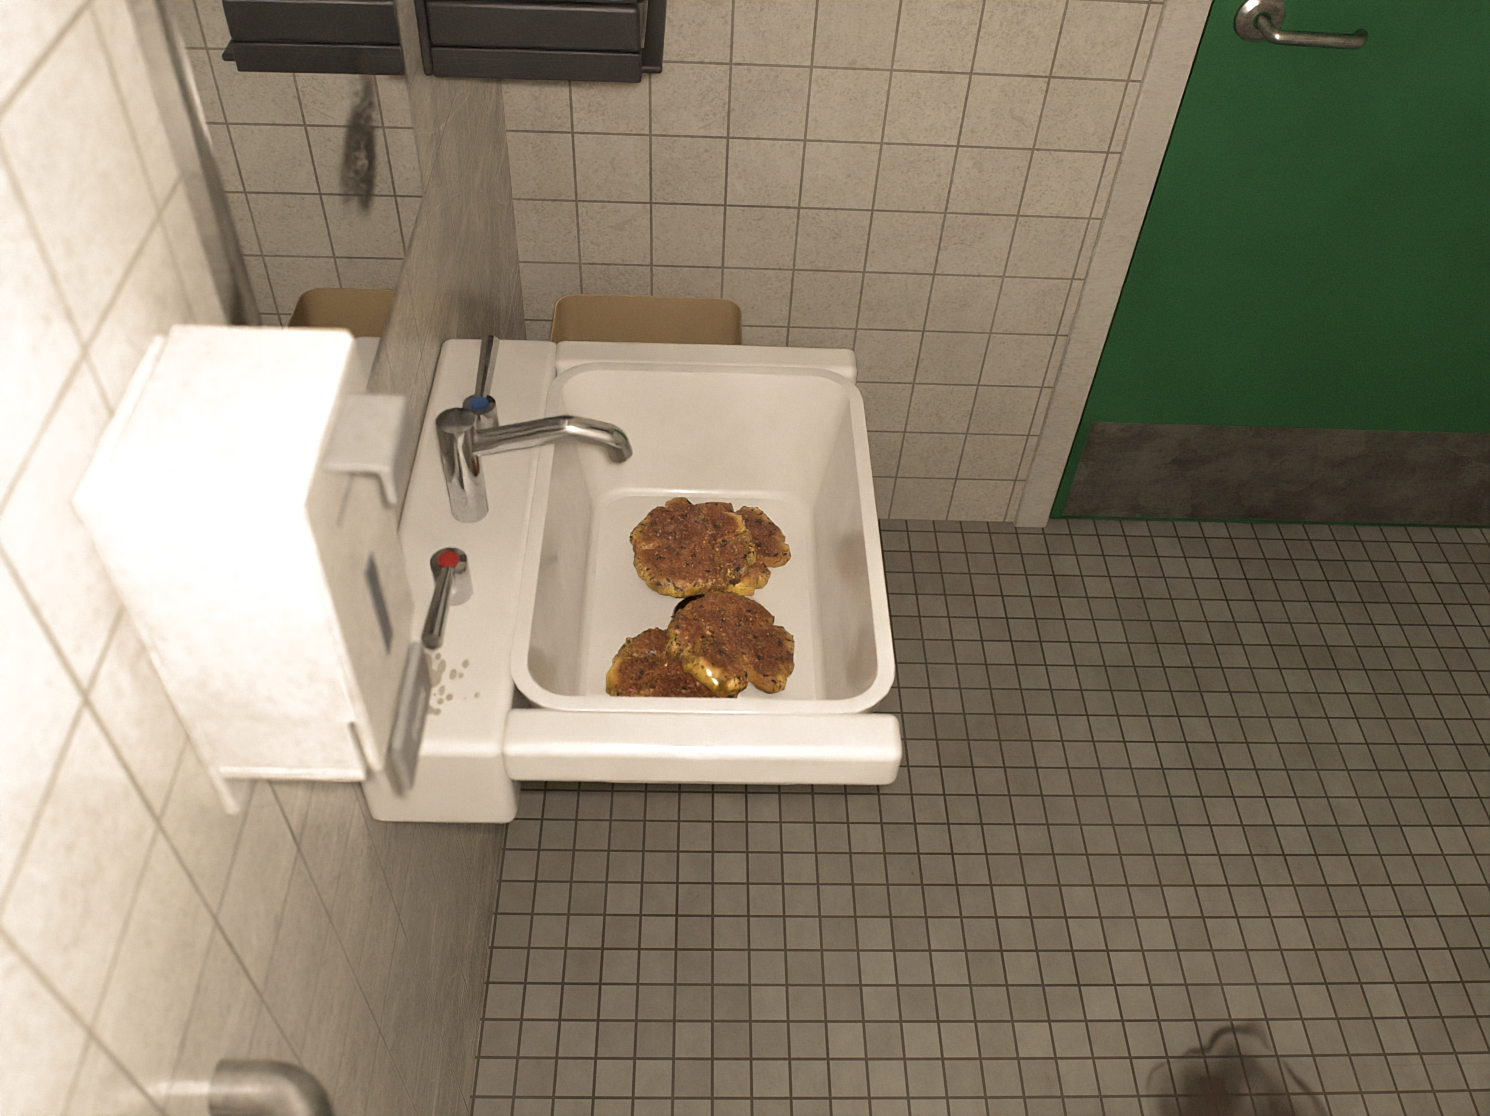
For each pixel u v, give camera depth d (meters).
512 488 1.168
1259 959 1.760
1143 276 1.925
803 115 1.718
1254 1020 1.699
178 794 0.653
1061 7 1.610
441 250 1.308
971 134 1.743
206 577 0.562
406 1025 1.209
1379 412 2.138
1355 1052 1.674
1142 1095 1.624
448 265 1.347
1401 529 2.362
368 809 1.052
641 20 1.187
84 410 0.542
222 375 0.587
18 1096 0.494
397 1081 1.173
